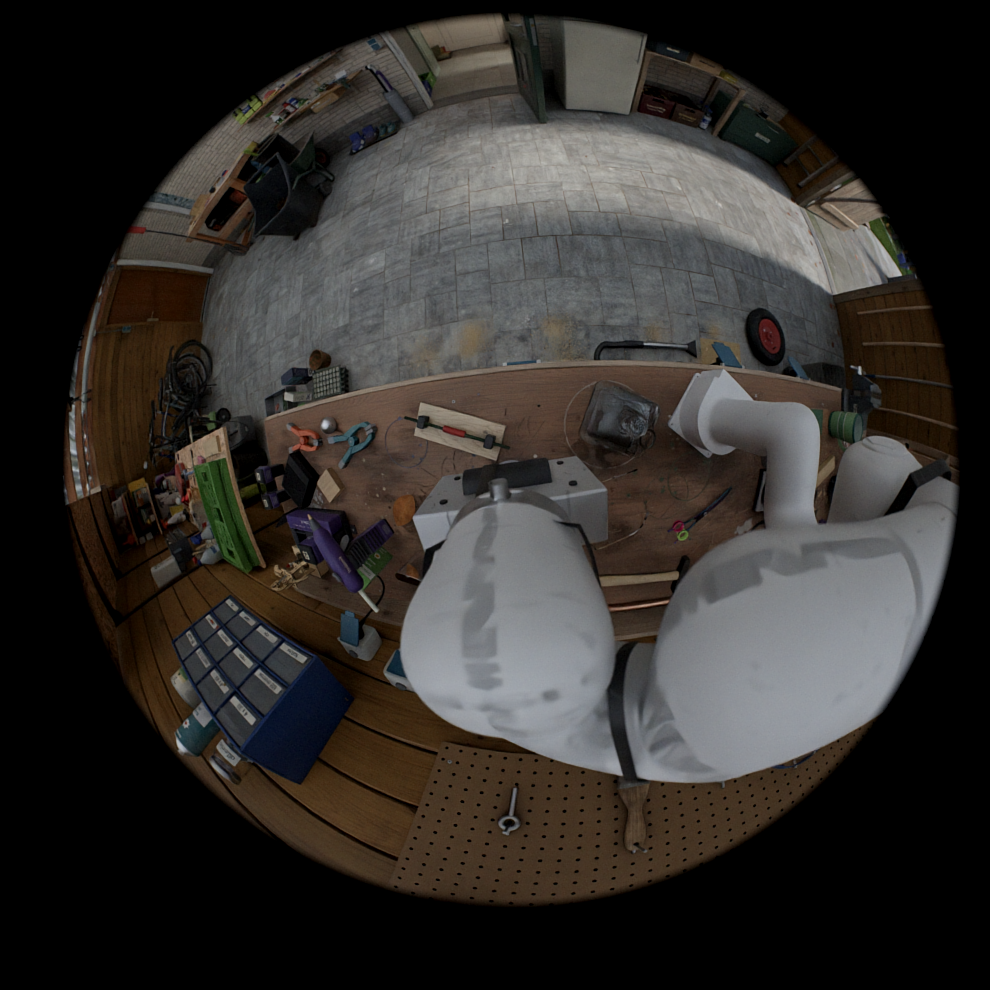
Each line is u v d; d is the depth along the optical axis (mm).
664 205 893
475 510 122
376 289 1283
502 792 156
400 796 127
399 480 546
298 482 549
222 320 1507
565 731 66
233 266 1308
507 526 99
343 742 205
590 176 911
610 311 1166
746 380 387
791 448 176
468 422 481
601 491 158
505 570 73
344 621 448
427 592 74
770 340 952
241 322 1473
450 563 84
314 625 506
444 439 496
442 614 62
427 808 109
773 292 888
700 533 481
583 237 1065
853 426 242
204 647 156
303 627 486
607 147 784
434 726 294
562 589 66
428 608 66
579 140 793
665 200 877
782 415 187
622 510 494
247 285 1360
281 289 1342
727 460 435
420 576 477
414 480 541
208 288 1421
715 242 900
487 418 487
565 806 120
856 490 50
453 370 1357
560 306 1198
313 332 1404
